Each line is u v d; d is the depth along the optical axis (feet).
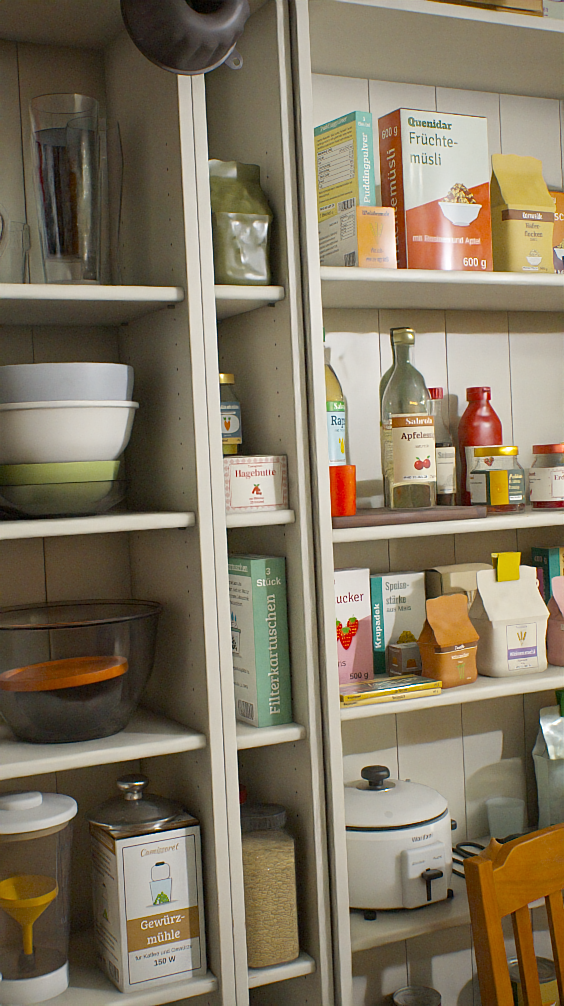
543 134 6.937
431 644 5.712
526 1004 5.274
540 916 6.985
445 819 5.824
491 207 6.024
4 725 5.522
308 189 5.237
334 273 5.341
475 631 5.881
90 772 5.815
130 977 5.068
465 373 6.722
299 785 5.449
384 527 5.471
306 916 5.461
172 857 5.143
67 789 5.767
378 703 5.473
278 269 5.343
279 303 5.353
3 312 5.168
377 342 6.477
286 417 5.355
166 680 5.533
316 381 5.264
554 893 5.481
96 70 5.792
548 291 6.082
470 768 6.764
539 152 6.926
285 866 5.350
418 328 6.587
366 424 6.453
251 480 5.280
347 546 6.411
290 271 5.259
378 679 5.722
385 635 6.210
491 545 6.810
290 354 5.285
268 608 5.381
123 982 5.057
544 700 6.981
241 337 5.733
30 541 5.677
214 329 5.108
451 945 6.721
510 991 5.118
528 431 6.913
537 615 6.010
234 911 5.175
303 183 5.233
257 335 5.574
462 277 5.633
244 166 5.353
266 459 5.316
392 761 6.544
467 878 5.178
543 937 6.996
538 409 6.941
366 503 6.458
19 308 5.067
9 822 4.926
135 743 5.037
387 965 6.544
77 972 5.294
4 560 5.626
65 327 5.739
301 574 5.312
